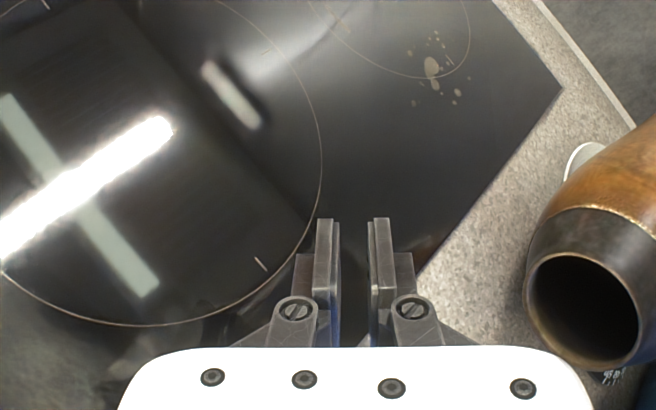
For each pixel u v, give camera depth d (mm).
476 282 322
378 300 154
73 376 201
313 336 139
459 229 330
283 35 309
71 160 230
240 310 244
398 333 138
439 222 316
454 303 309
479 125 362
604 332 295
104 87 248
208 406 102
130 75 257
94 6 259
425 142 332
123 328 218
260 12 308
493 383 104
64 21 249
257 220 263
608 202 245
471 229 334
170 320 228
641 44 432
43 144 226
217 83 278
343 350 114
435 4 387
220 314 239
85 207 227
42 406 191
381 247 167
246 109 281
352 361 111
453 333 144
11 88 226
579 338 286
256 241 259
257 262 256
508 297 331
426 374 107
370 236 175
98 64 251
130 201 237
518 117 387
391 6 363
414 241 303
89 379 204
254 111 283
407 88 341
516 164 376
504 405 99
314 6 329
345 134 305
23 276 205
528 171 380
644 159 256
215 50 284
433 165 329
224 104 276
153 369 111
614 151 279
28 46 236
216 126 270
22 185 216
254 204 265
